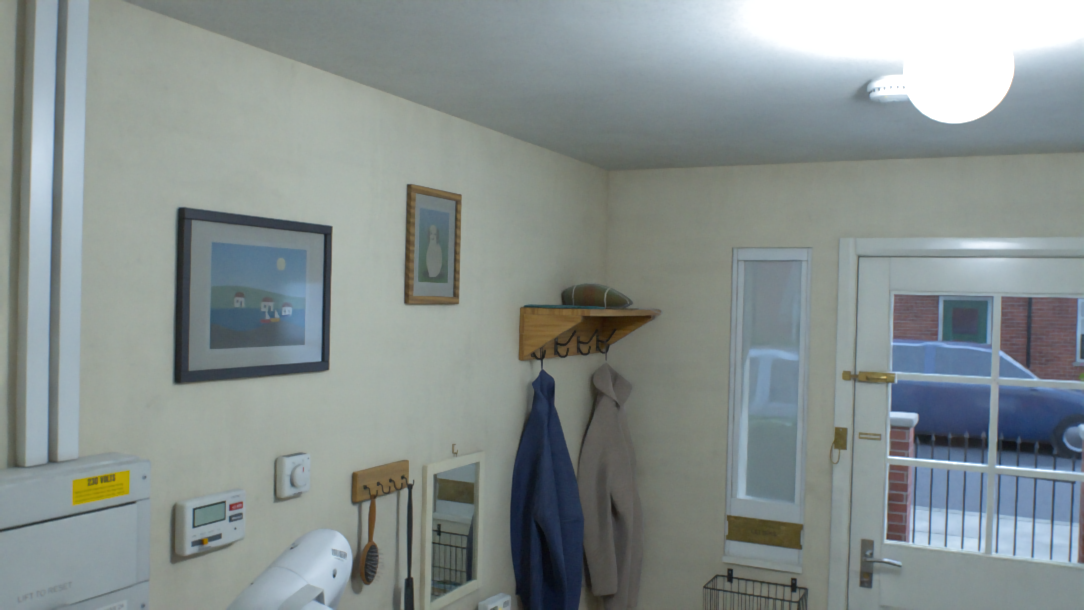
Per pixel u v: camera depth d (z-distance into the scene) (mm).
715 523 3306
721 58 1851
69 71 1447
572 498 2891
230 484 1817
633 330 3377
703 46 1768
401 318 2321
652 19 1607
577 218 3253
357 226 2154
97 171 1529
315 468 2043
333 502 2102
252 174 1849
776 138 2721
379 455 2254
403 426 2341
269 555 1919
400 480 2304
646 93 2181
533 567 2830
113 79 1551
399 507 2334
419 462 2410
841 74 1949
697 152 3014
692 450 3345
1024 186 2862
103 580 1437
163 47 1642
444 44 1800
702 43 1748
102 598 1443
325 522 2078
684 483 3358
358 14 1618
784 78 1999
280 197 1922
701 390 3330
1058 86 1986
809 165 3160
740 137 2722
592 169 3358
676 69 1949
